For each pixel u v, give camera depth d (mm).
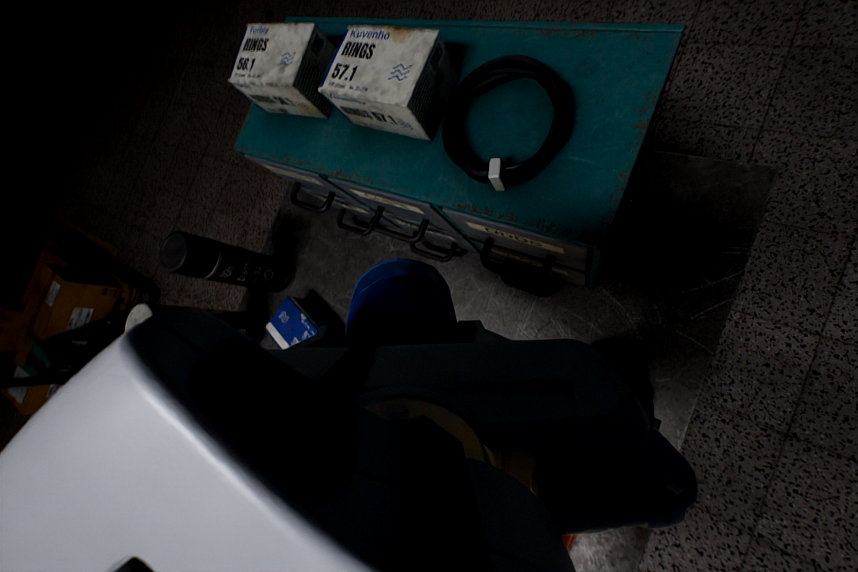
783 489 1000
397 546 54
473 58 365
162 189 2371
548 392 148
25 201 3102
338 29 448
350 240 675
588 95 314
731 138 1198
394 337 210
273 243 748
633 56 305
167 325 59
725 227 456
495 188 323
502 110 343
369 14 1939
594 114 309
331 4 2068
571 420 128
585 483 119
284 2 2236
